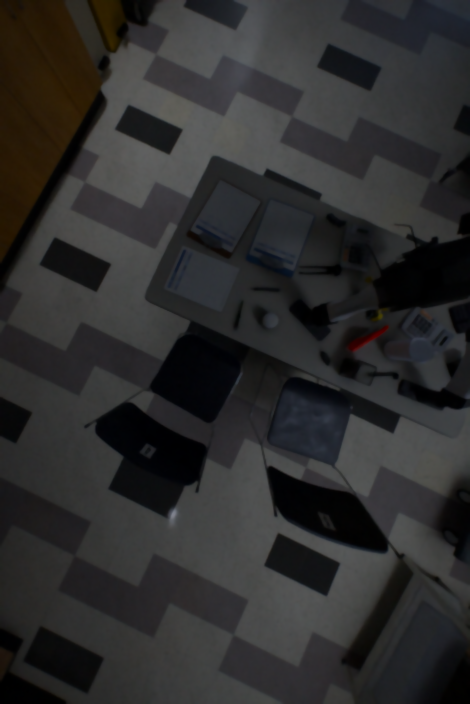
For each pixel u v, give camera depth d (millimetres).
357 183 1496
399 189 1498
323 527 615
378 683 1145
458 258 236
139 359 1393
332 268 677
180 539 1324
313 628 1302
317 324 591
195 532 1328
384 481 1366
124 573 1307
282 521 1340
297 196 703
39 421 1358
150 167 1481
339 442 940
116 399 1374
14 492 1328
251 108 1521
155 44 1543
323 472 1364
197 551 1321
